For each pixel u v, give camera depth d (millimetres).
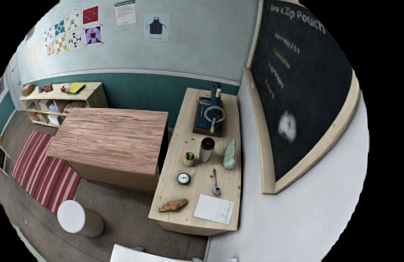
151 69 1573
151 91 1808
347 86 168
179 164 1044
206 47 1272
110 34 1247
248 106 1163
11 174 1583
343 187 184
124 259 726
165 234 1473
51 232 1240
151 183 1473
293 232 329
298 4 191
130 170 1023
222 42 1195
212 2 873
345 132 211
